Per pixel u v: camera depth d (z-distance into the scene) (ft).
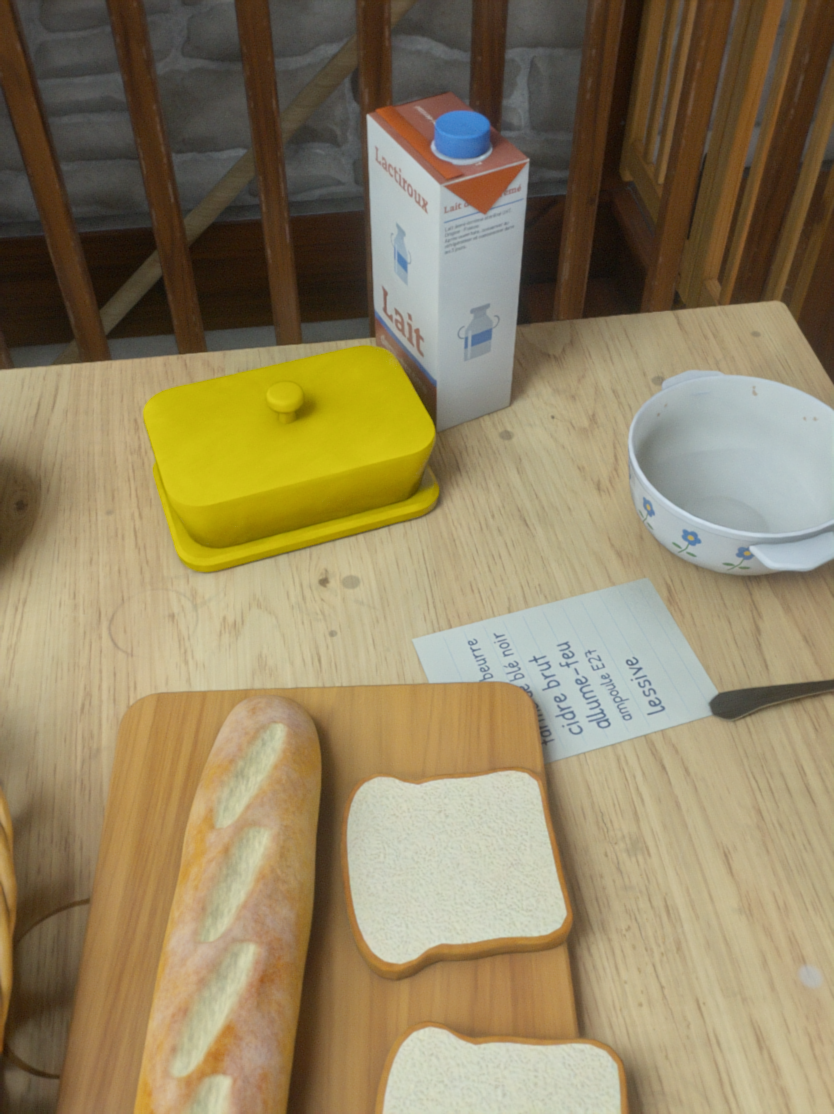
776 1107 1.569
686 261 6.509
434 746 1.881
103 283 7.686
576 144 3.847
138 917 1.688
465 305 2.254
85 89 6.904
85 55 6.754
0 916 1.499
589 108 3.730
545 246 7.911
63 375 2.619
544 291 8.057
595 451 2.446
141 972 1.634
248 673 2.056
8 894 1.532
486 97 3.644
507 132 7.507
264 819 1.621
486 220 2.131
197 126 7.175
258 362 2.650
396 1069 1.506
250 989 1.460
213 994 1.465
